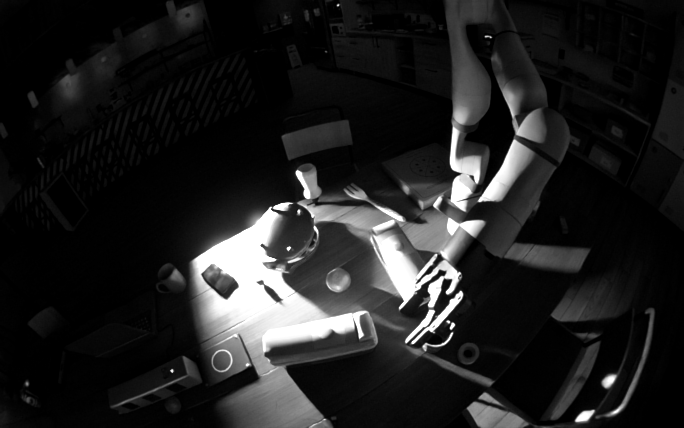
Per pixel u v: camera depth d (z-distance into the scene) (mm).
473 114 547
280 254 825
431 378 559
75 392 499
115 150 3436
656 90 1148
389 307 730
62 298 1787
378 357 627
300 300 790
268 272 884
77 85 3820
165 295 856
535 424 547
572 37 1744
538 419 549
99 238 2472
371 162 2562
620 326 496
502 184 303
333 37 4654
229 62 3889
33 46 1027
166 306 818
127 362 640
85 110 4283
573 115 1951
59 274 2090
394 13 3565
